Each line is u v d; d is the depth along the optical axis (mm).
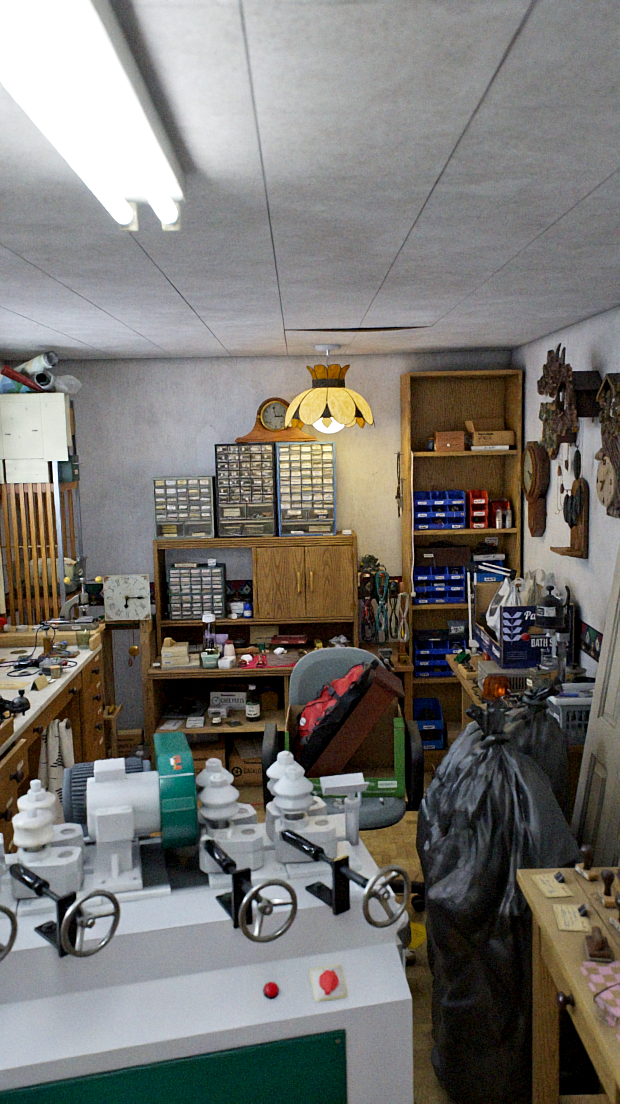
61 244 2004
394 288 2689
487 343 4411
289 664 4442
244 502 4653
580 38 1022
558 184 1611
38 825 1911
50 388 4154
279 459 4731
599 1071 1662
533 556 4449
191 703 4630
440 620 4971
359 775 2182
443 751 4769
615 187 1642
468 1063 2365
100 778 1996
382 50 1035
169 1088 1740
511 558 4754
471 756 2543
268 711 4686
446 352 4818
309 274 2422
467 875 2340
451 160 1453
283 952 1884
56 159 1405
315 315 3238
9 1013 1753
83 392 4808
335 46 1022
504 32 998
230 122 1255
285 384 4823
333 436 4865
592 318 3491
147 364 4795
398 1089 1863
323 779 2163
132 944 1808
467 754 2798
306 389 4829
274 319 3325
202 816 2124
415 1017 2796
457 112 1237
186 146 1353
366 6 931
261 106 1197
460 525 4640
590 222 1909
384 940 1933
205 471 4877
